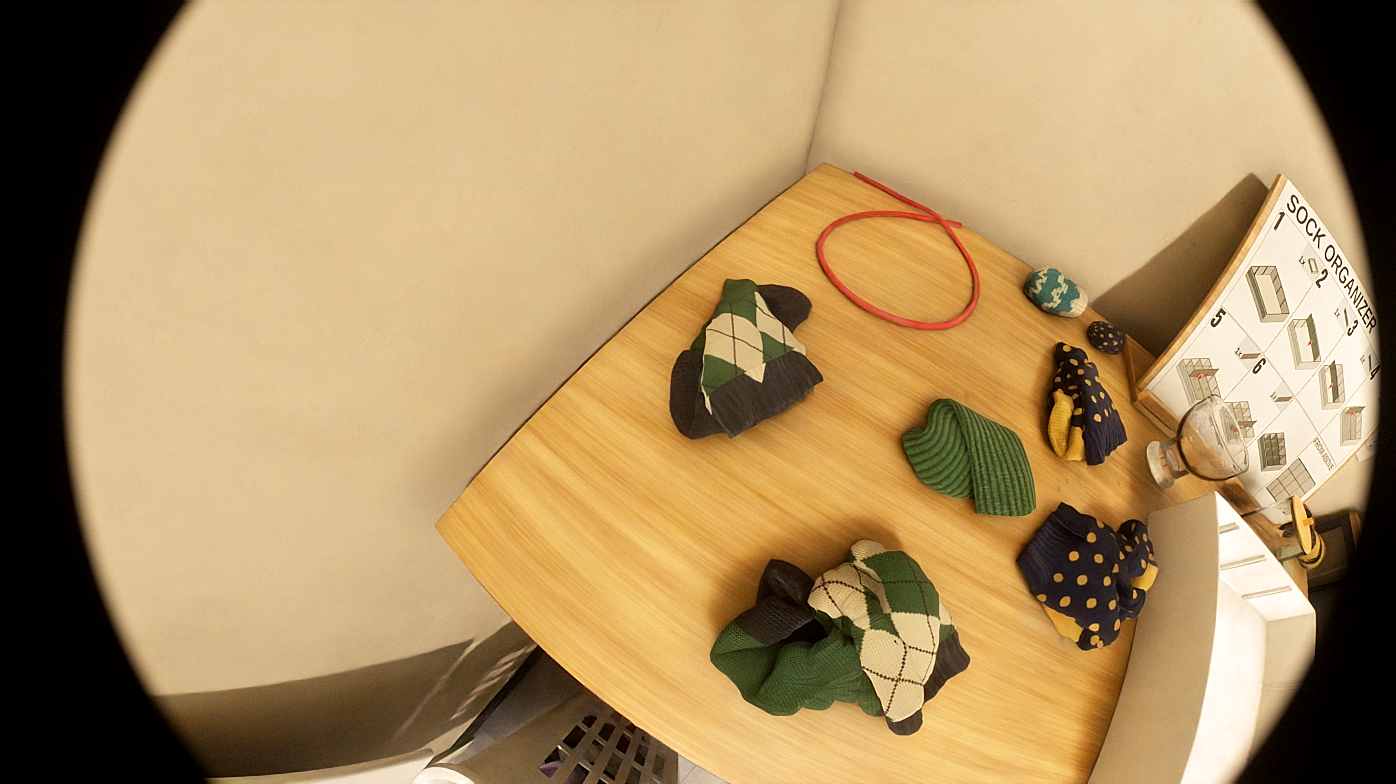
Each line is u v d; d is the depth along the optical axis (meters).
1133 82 0.152
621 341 0.267
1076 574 0.154
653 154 0.230
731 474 0.218
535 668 0.654
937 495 0.212
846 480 0.217
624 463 0.218
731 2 0.181
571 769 0.303
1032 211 0.328
